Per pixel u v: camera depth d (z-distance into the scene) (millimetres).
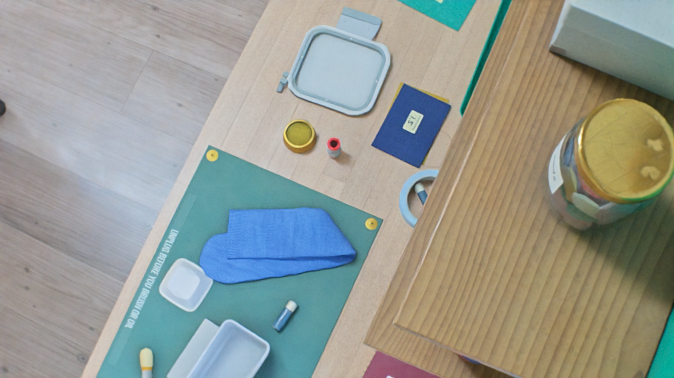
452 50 1476
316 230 1372
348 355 1355
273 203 1411
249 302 1373
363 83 1461
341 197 1415
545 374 661
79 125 2245
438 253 684
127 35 2306
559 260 683
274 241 1378
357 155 1432
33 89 2270
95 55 2292
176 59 2288
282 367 1348
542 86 717
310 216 1380
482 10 1494
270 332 1361
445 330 670
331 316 1367
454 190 696
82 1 2332
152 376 1344
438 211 1000
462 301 675
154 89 2268
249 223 1389
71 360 2098
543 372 661
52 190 2203
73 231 2177
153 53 2292
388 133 1435
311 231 1373
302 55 1464
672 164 587
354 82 1461
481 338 668
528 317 672
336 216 1405
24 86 2273
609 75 720
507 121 710
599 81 719
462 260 683
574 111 712
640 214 691
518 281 679
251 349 1352
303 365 1349
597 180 584
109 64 2286
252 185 1418
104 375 1344
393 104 1447
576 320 671
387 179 1422
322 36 1481
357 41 1470
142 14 2320
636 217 691
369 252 1394
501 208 693
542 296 676
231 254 1374
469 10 1491
